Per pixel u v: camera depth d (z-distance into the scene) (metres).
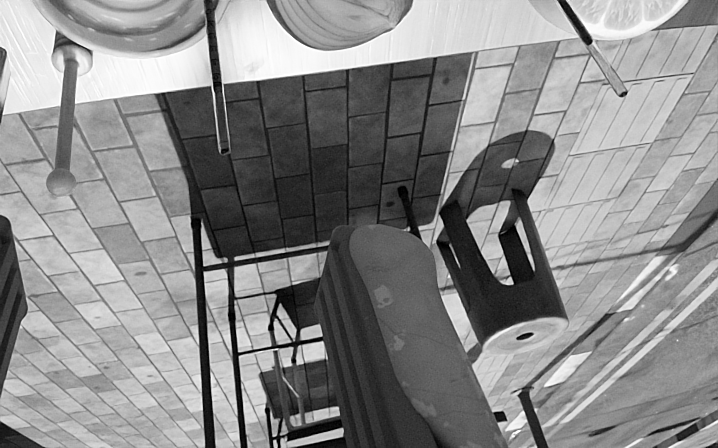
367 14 0.291
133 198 1.588
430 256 0.074
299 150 1.563
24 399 2.546
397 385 0.058
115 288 1.944
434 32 0.366
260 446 3.940
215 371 2.705
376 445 0.057
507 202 2.001
